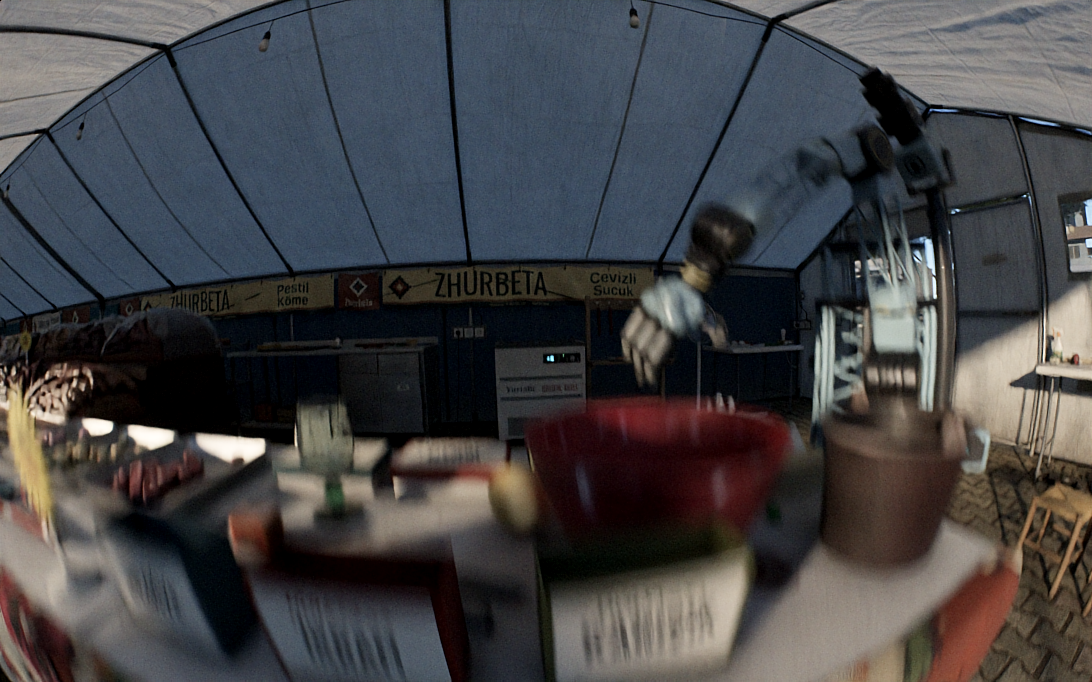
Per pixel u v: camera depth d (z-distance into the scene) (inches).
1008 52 22.48
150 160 67.15
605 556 9.77
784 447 12.87
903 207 97.53
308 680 6.45
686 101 88.51
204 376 51.32
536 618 11.15
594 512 11.32
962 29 27.41
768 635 8.80
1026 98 31.66
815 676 6.47
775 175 109.47
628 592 7.49
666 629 7.71
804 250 152.62
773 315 167.50
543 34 69.83
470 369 145.56
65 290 95.60
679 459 19.33
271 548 7.86
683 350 161.02
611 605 7.45
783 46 69.57
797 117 88.86
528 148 99.71
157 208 82.58
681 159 108.07
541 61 76.05
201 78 55.41
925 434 12.60
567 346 118.96
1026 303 52.95
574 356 119.04
